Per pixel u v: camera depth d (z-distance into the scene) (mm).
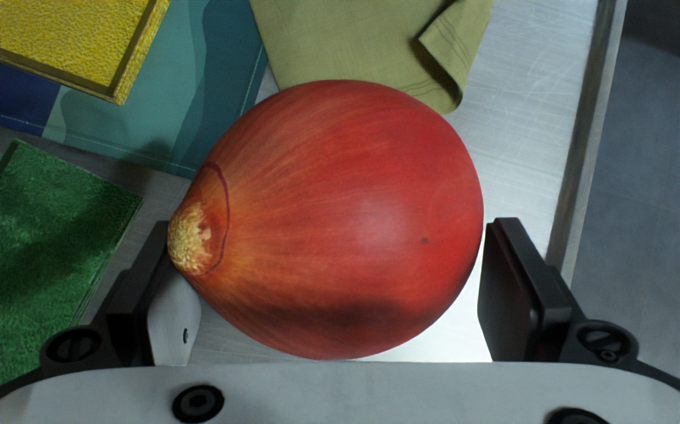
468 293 388
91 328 113
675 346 1266
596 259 1286
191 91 395
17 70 388
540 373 81
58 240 356
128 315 113
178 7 405
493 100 414
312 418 73
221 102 395
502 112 413
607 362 103
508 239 137
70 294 351
